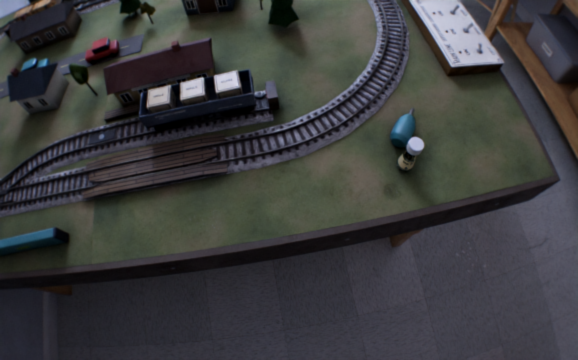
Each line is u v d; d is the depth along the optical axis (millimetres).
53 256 483
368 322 1218
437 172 511
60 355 1185
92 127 596
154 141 566
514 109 559
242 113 566
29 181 544
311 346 1192
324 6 707
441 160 520
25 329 1050
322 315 1243
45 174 556
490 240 1318
